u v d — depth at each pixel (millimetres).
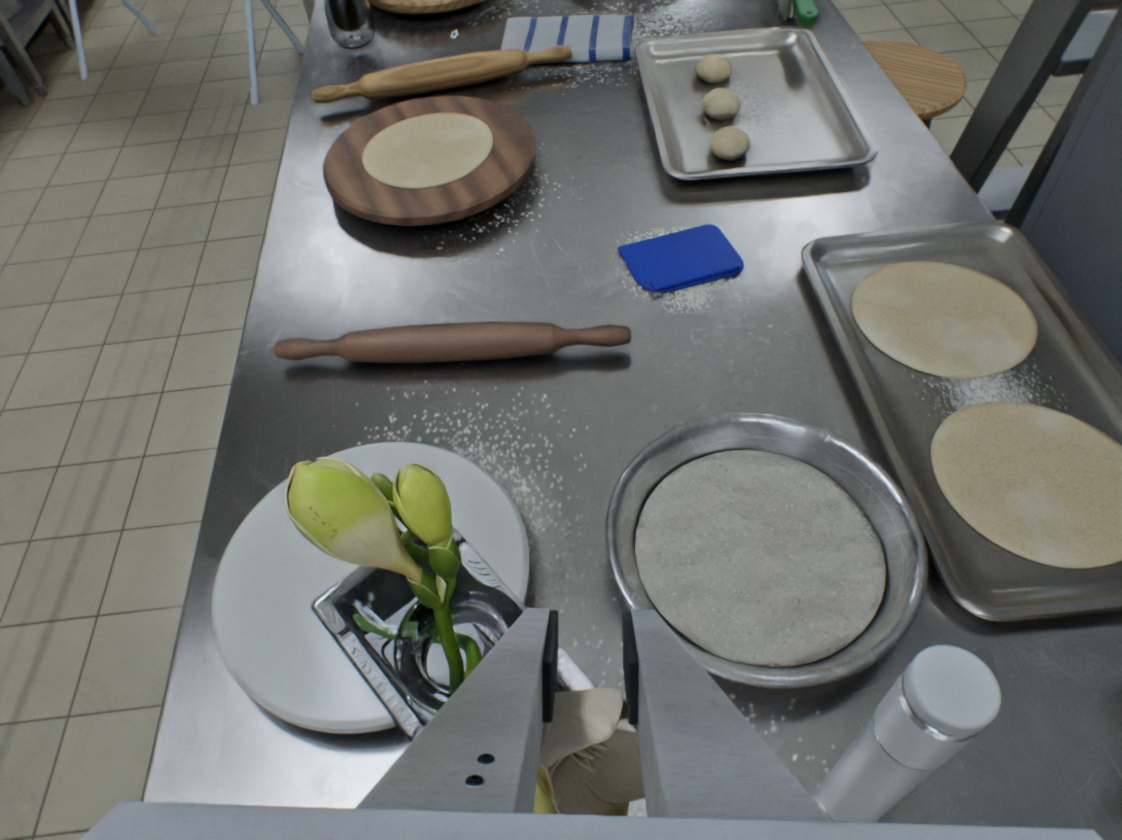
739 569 613
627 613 193
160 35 3235
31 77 2907
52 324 2132
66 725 1428
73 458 1826
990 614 571
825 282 815
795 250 867
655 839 65
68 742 1407
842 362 759
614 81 1126
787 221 899
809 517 635
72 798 1345
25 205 2509
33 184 2584
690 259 864
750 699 563
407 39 1255
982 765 525
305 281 892
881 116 1022
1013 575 605
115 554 1654
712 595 601
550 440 724
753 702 562
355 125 1034
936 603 598
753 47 1147
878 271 829
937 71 1575
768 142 997
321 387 786
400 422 750
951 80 1549
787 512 639
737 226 900
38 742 1410
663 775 113
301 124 1112
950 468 668
